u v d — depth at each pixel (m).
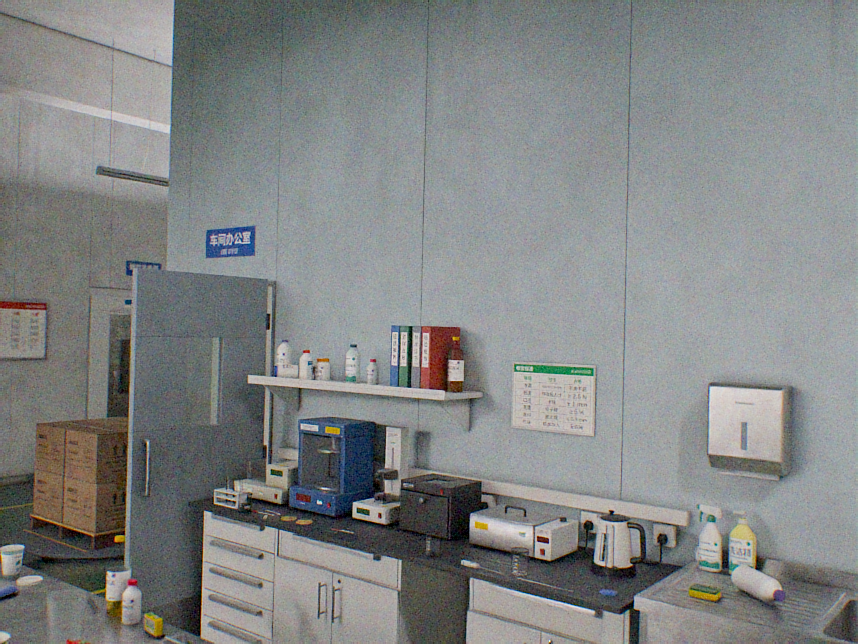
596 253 3.670
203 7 5.510
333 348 4.674
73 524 6.424
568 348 3.745
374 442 4.463
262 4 5.134
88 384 9.714
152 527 4.331
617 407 3.589
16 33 7.178
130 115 8.064
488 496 3.953
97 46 7.780
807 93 3.137
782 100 3.193
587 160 3.709
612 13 3.650
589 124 3.707
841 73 3.065
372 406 4.479
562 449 3.751
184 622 4.496
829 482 3.056
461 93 4.157
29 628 2.685
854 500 3.003
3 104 8.894
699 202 3.386
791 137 3.169
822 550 3.065
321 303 4.743
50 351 9.340
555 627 3.111
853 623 2.883
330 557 3.856
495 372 3.988
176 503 4.447
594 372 3.655
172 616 4.434
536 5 3.895
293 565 3.984
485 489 3.964
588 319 3.686
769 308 3.204
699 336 3.372
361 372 4.535
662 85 3.498
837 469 3.040
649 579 3.193
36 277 9.202
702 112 3.388
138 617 2.758
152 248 10.372
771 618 2.684
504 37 4.004
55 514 6.598
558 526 3.437
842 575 3.005
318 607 3.810
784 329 3.168
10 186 8.963
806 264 3.124
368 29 4.567
